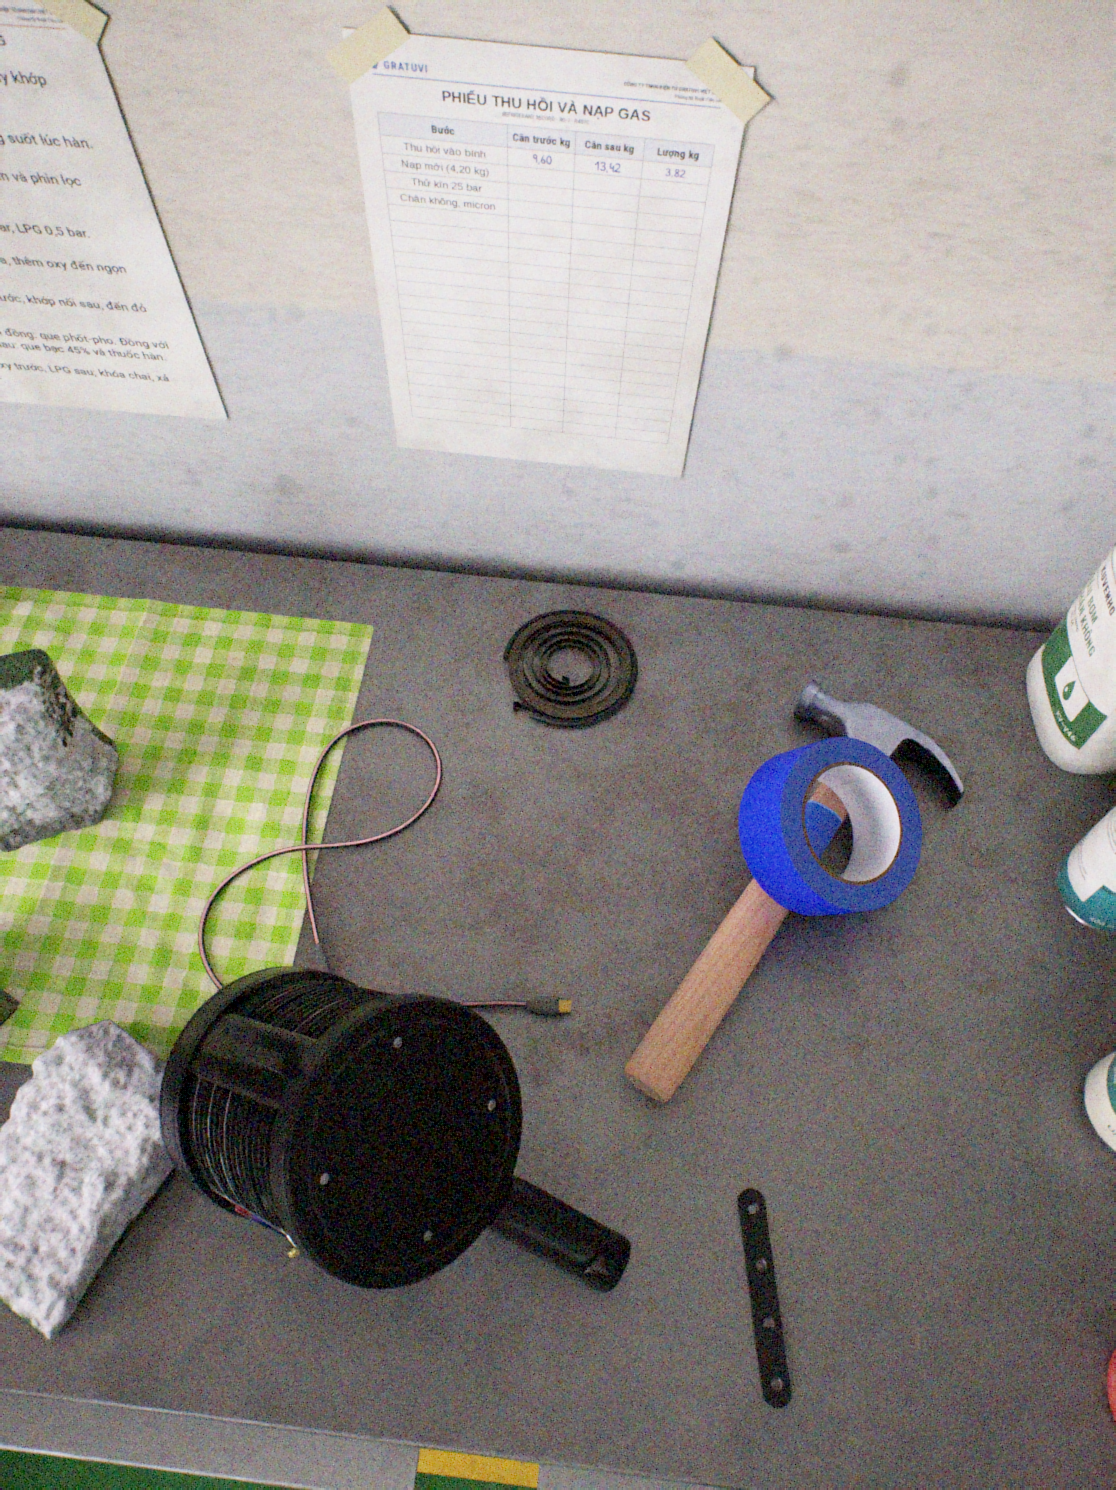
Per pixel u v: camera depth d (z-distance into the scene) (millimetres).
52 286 735
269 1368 636
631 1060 704
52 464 893
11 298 748
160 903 769
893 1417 629
